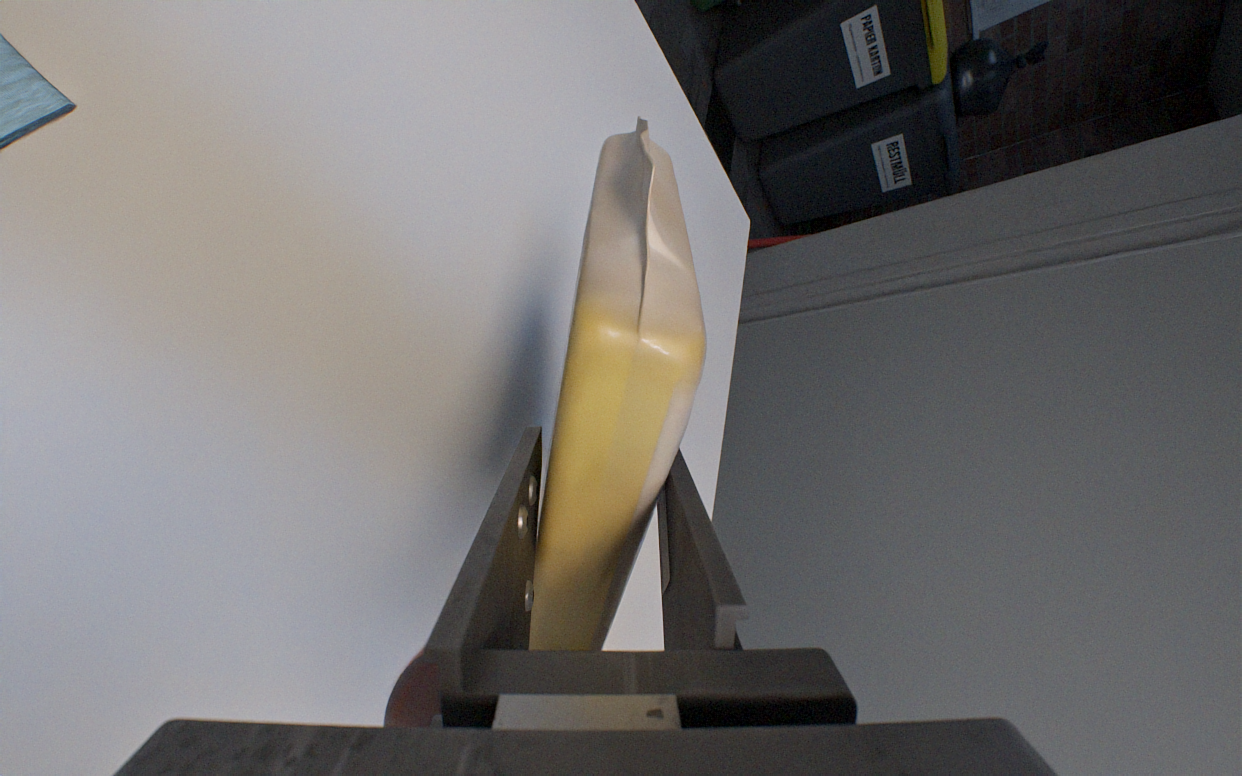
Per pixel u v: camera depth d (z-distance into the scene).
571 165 0.390
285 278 0.224
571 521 0.109
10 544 0.152
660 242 0.098
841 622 0.734
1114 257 0.671
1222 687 0.470
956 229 0.908
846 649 0.716
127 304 0.179
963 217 0.909
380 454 0.255
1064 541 0.597
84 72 0.172
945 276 0.887
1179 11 2.166
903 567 0.707
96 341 0.171
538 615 0.133
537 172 0.359
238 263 0.209
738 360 1.057
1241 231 0.587
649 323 0.086
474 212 0.312
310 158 0.235
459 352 0.297
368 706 0.241
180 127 0.194
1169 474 0.554
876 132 2.328
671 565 0.103
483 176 0.319
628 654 0.063
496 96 0.332
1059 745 0.533
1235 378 0.545
